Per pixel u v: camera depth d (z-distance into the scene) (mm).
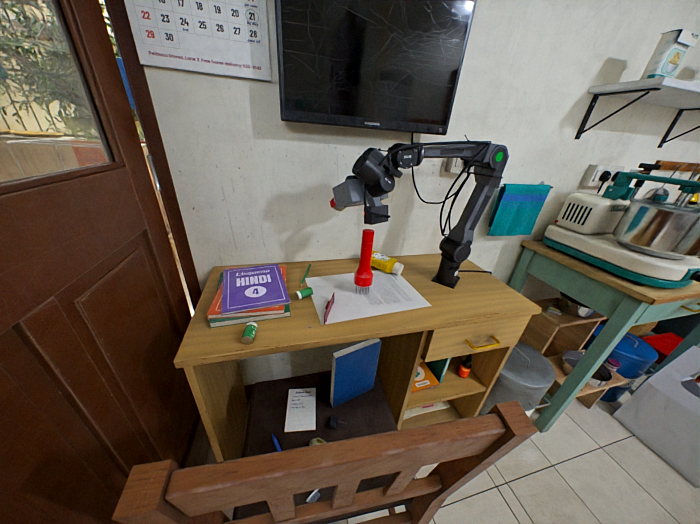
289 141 739
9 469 317
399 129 724
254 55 617
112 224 518
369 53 619
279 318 642
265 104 681
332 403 747
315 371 1251
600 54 863
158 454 666
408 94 686
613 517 922
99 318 479
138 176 619
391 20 600
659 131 1099
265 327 609
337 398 739
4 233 319
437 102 716
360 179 610
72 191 424
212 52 595
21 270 337
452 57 672
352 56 613
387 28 605
